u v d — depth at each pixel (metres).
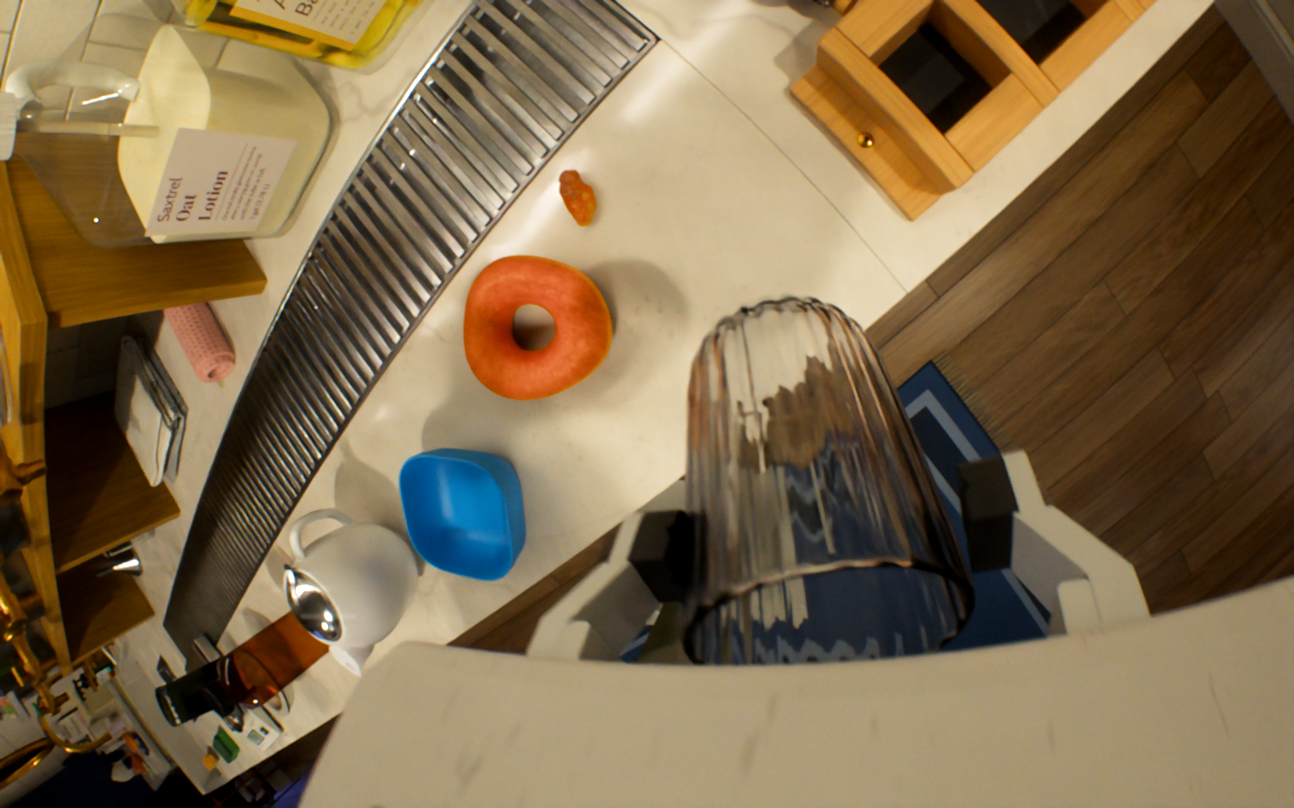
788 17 0.269
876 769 0.054
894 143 0.260
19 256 0.254
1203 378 0.829
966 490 0.093
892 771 0.052
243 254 0.455
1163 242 0.813
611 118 0.321
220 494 0.595
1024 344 0.992
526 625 1.658
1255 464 0.794
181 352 0.556
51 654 0.569
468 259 0.380
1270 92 0.591
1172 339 0.848
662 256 0.332
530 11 0.319
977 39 0.206
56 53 0.275
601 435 0.376
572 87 0.324
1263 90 0.600
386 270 0.409
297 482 0.519
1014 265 0.963
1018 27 0.214
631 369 0.357
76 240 0.308
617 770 0.070
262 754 0.828
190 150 0.281
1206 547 0.881
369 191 0.399
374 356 0.434
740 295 0.321
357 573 0.388
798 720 0.064
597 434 0.377
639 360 0.354
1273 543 0.788
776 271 0.311
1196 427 0.855
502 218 0.363
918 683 0.060
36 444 0.314
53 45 0.267
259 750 0.827
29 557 0.425
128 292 0.330
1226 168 0.701
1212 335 0.801
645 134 0.316
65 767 1.902
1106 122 0.804
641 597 0.123
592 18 0.351
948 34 0.226
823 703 0.065
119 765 1.834
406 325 0.414
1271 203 0.662
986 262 0.985
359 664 0.393
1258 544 0.810
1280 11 0.441
